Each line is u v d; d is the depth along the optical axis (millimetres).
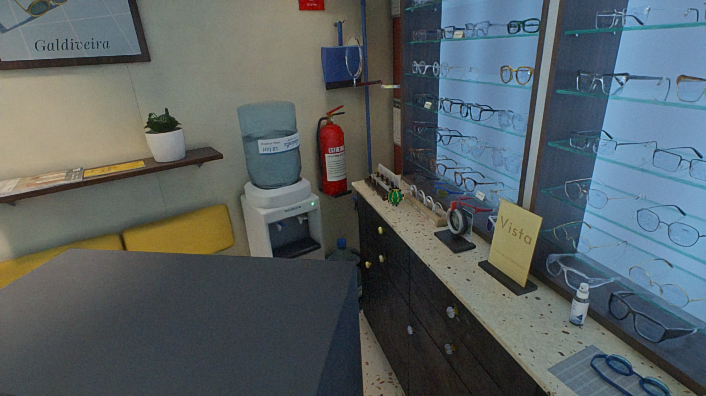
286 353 585
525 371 834
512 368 879
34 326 676
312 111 2087
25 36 1312
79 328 665
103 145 1558
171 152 1560
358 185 1872
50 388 545
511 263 1053
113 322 675
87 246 1561
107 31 1441
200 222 1813
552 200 1046
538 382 765
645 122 896
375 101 2325
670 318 860
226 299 721
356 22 2088
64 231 1565
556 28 871
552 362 795
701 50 767
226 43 1724
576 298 894
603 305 913
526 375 833
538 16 1149
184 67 1651
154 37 1554
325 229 2384
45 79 1392
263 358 578
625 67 920
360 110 2277
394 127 2417
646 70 875
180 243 1784
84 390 539
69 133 1480
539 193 1022
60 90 1427
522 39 1226
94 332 653
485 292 1027
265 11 1785
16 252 1490
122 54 1489
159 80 1609
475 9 1429
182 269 831
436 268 1149
